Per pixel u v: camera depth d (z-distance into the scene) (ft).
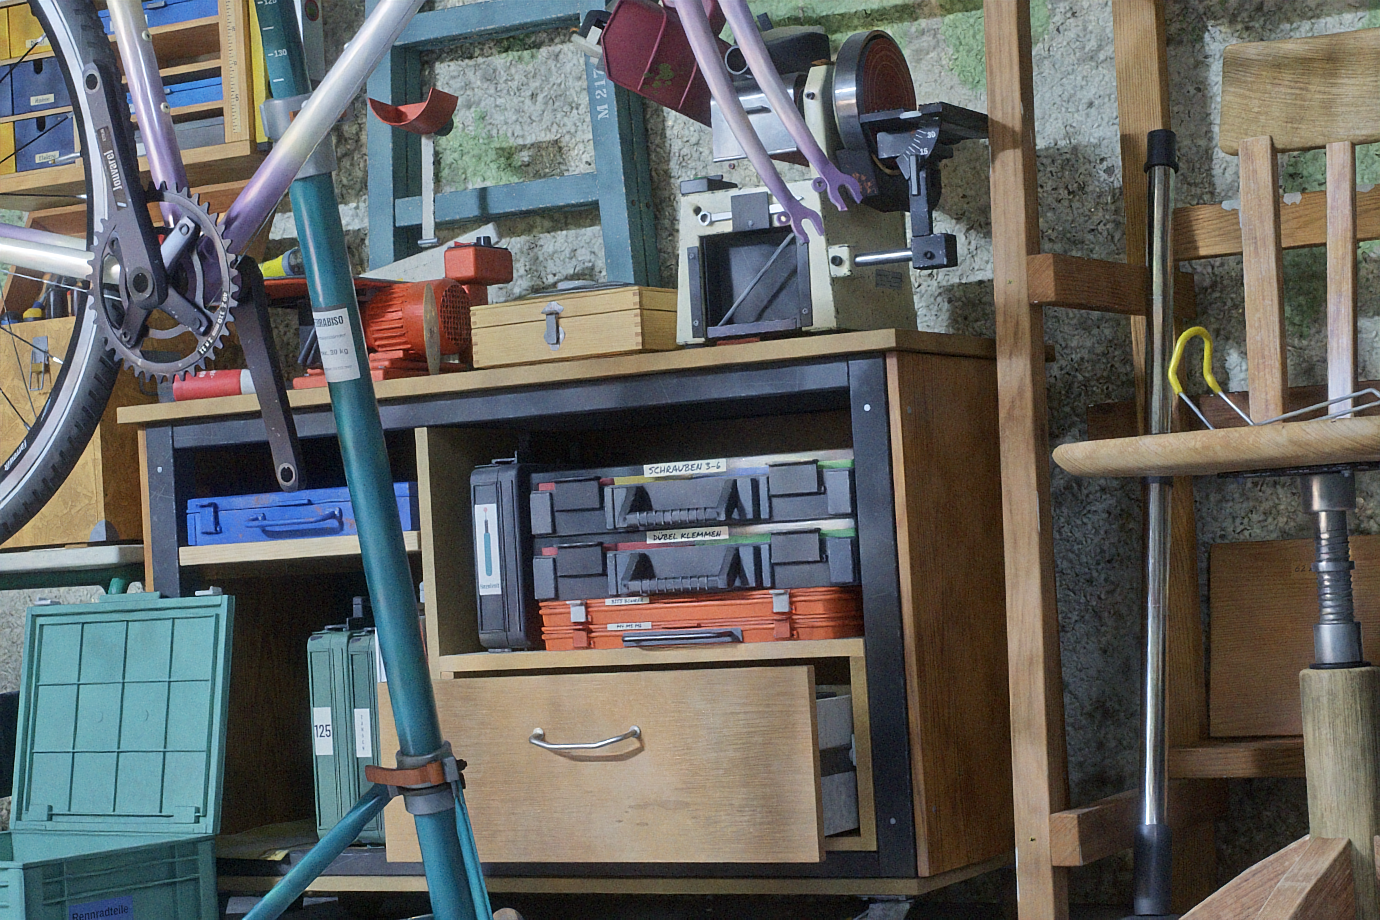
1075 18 11.820
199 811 11.431
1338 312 8.750
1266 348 8.831
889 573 10.169
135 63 7.694
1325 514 8.066
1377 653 11.002
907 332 10.173
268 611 12.548
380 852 11.282
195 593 11.569
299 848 11.611
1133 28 11.420
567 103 13.060
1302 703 8.085
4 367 12.307
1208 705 11.507
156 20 13.511
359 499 8.967
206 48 13.916
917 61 12.184
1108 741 11.728
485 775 10.503
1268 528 11.389
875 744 10.194
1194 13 11.561
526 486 11.098
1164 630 10.225
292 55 8.698
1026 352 10.246
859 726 10.233
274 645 12.569
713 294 10.879
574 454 11.729
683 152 12.751
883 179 10.602
